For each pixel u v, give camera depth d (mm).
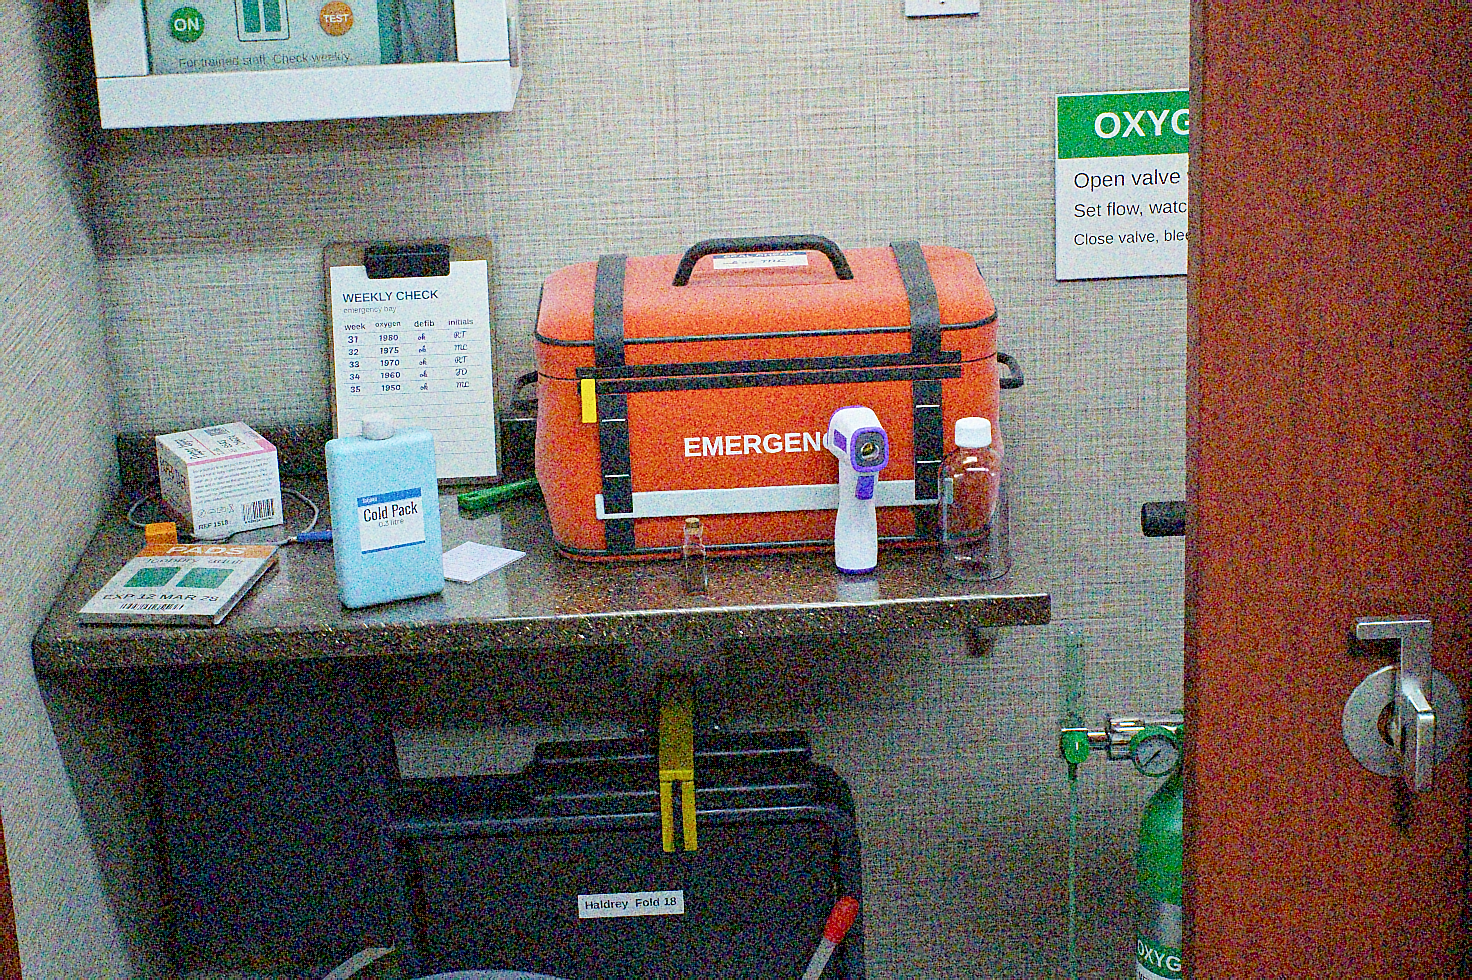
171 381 2782
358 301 2739
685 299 2492
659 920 2738
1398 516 1221
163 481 2686
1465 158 1174
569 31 2685
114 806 2703
